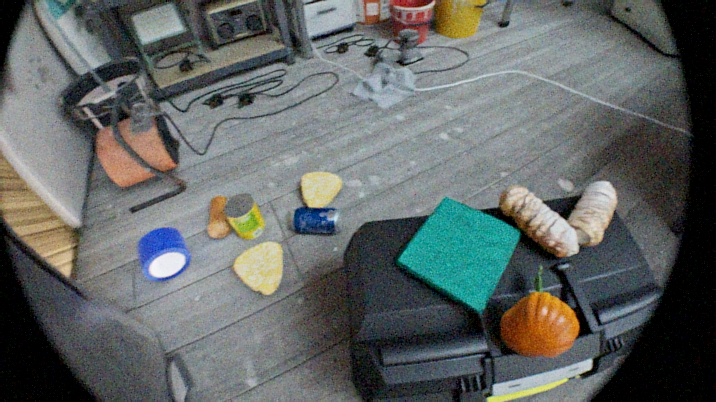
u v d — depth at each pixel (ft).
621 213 2.379
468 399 1.064
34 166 2.264
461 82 3.969
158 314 2.155
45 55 2.977
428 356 1.072
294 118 3.755
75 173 2.925
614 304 1.093
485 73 4.107
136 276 2.392
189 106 4.181
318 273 2.314
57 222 2.437
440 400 1.103
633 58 4.181
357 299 1.337
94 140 3.723
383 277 1.366
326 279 2.274
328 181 2.800
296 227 2.464
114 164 2.592
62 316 1.099
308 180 2.830
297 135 3.513
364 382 1.171
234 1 4.454
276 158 3.269
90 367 1.047
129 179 2.741
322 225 2.429
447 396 1.107
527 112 3.447
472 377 1.059
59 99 3.067
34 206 2.184
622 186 2.573
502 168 2.886
